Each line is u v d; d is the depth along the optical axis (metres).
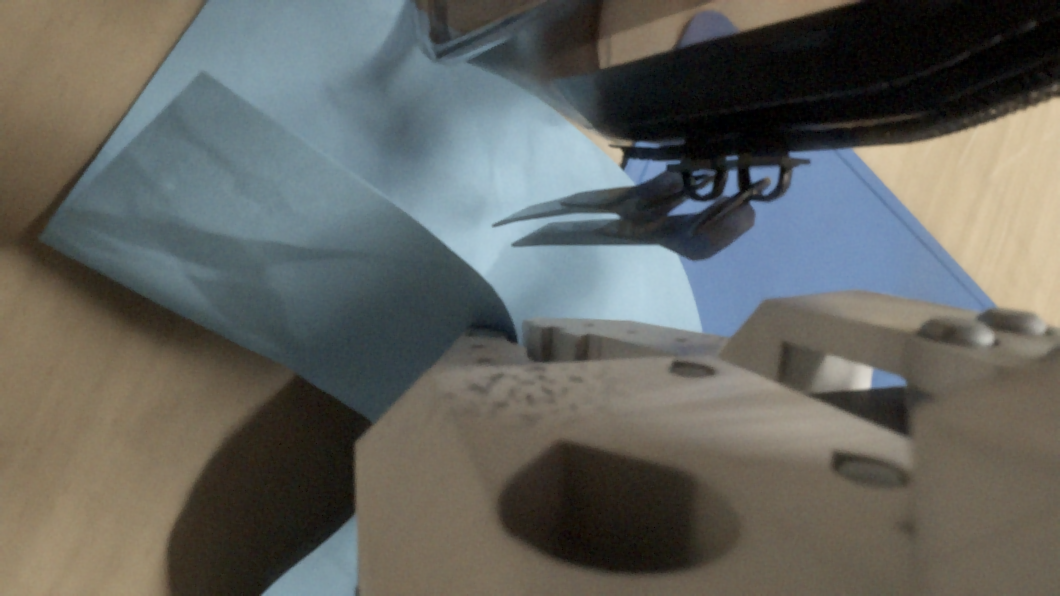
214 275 0.103
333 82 0.139
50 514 0.123
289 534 0.146
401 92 0.146
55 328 0.120
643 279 0.175
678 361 0.061
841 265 0.231
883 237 0.242
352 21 0.139
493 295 0.101
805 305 0.069
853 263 0.234
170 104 0.074
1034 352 0.052
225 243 0.096
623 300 0.163
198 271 0.102
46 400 0.120
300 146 0.079
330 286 0.107
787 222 0.214
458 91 0.153
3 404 0.117
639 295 0.173
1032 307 0.315
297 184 0.085
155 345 0.129
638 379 0.055
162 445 0.131
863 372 0.079
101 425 0.125
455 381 0.053
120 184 0.087
